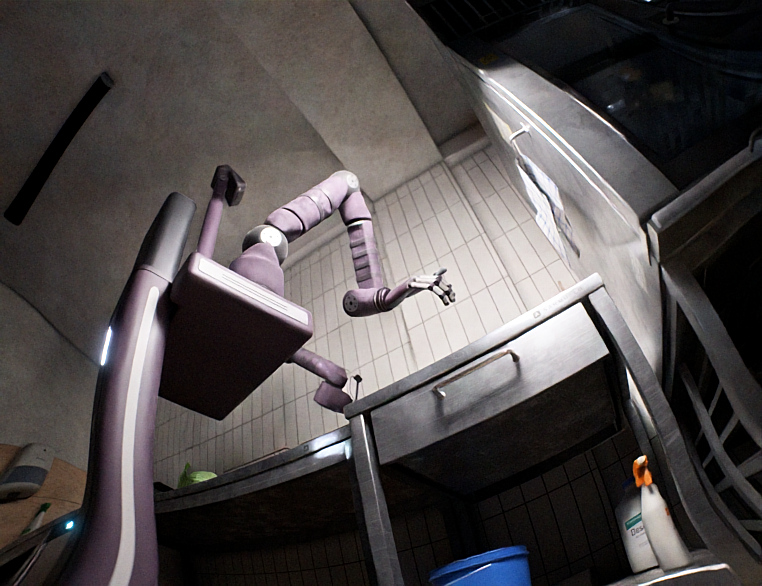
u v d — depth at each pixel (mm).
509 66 1092
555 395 888
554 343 887
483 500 1328
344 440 1120
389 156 2525
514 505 1260
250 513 1434
